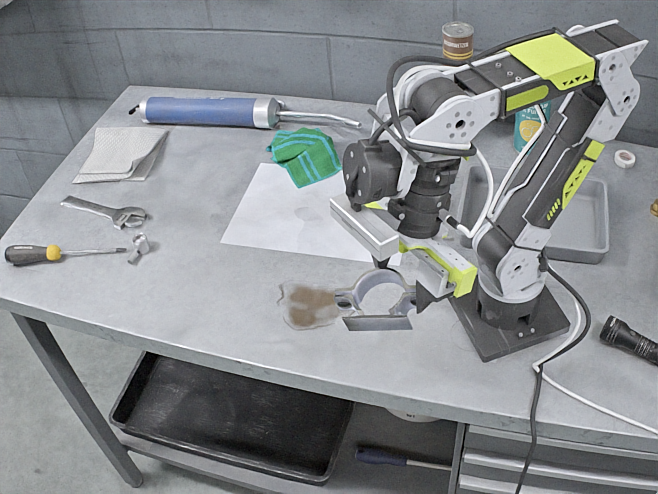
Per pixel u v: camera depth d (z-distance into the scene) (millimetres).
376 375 953
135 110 1434
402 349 979
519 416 881
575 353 938
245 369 1005
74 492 1763
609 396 881
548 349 950
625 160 1218
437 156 716
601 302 996
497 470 1089
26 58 1613
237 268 1120
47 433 1907
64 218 1255
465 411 906
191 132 1400
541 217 836
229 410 1713
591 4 1088
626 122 1231
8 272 1169
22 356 2122
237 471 1593
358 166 703
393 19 1251
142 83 1562
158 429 1687
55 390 2018
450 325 1000
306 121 1383
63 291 1122
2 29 1562
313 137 1287
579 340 876
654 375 892
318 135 1291
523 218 855
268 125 1350
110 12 1434
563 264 1057
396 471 1555
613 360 921
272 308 1055
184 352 1029
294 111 1349
